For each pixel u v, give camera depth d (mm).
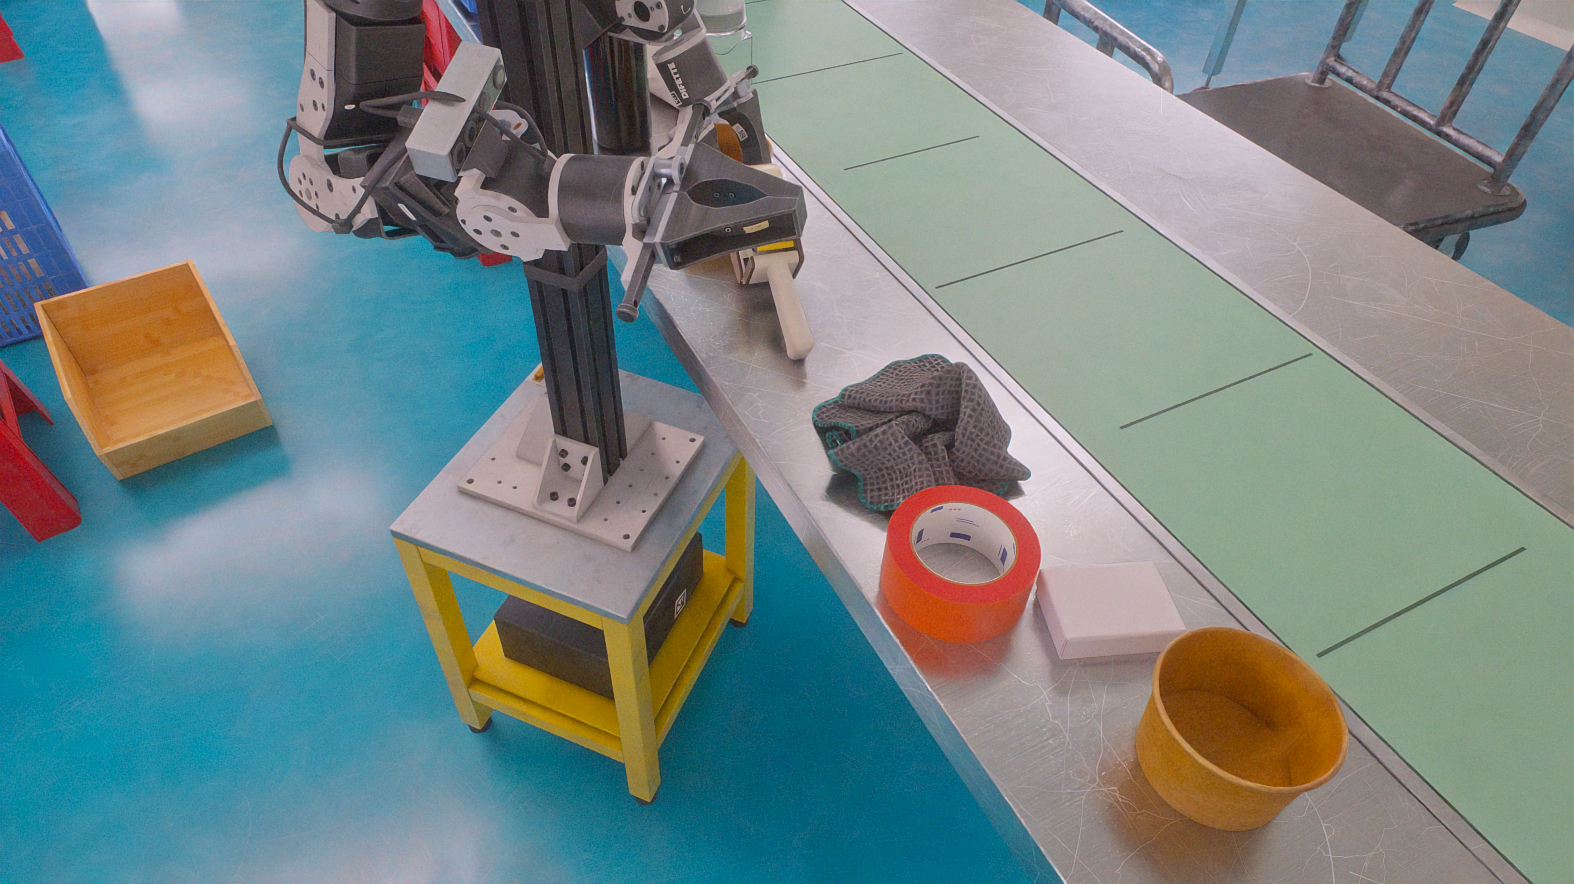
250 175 2595
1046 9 1875
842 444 859
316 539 1757
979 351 972
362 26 679
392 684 1559
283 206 2499
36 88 2877
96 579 1685
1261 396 939
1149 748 652
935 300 1031
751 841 1401
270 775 1450
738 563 1528
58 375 1738
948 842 1409
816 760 1489
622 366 2110
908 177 1204
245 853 1372
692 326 988
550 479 1200
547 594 1132
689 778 1463
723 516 1823
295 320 2184
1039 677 715
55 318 1903
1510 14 2048
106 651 1588
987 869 1384
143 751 1472
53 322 1905
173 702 1528
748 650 1621
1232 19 2905
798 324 930
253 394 1882
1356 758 680
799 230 611
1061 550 799
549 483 1201
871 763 1489
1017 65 1432
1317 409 928
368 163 708
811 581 1724
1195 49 3328
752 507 1461
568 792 1443
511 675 1407
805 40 1472
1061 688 710
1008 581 715
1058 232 1128
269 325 2169
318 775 1452
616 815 1421
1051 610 732
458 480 1232
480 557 1149
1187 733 679
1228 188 1206
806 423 894
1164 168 1236
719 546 1773
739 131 1020
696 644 1468
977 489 778
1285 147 2268
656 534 1180
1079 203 1173
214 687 1548
